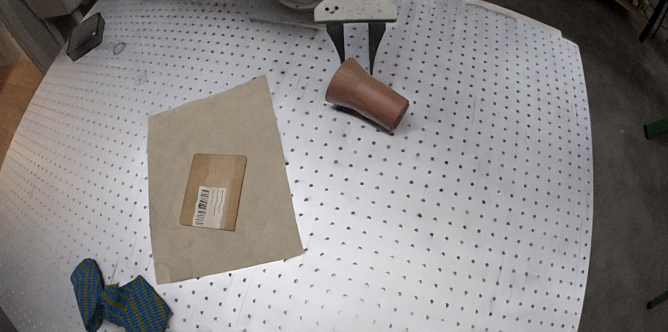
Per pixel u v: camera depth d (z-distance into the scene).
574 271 0.495
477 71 0.652
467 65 0.658
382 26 0.533
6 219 0.584
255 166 0.596
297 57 0.680
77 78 0.724
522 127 0.601
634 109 1.408
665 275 1.049
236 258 0.539
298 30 0.709
